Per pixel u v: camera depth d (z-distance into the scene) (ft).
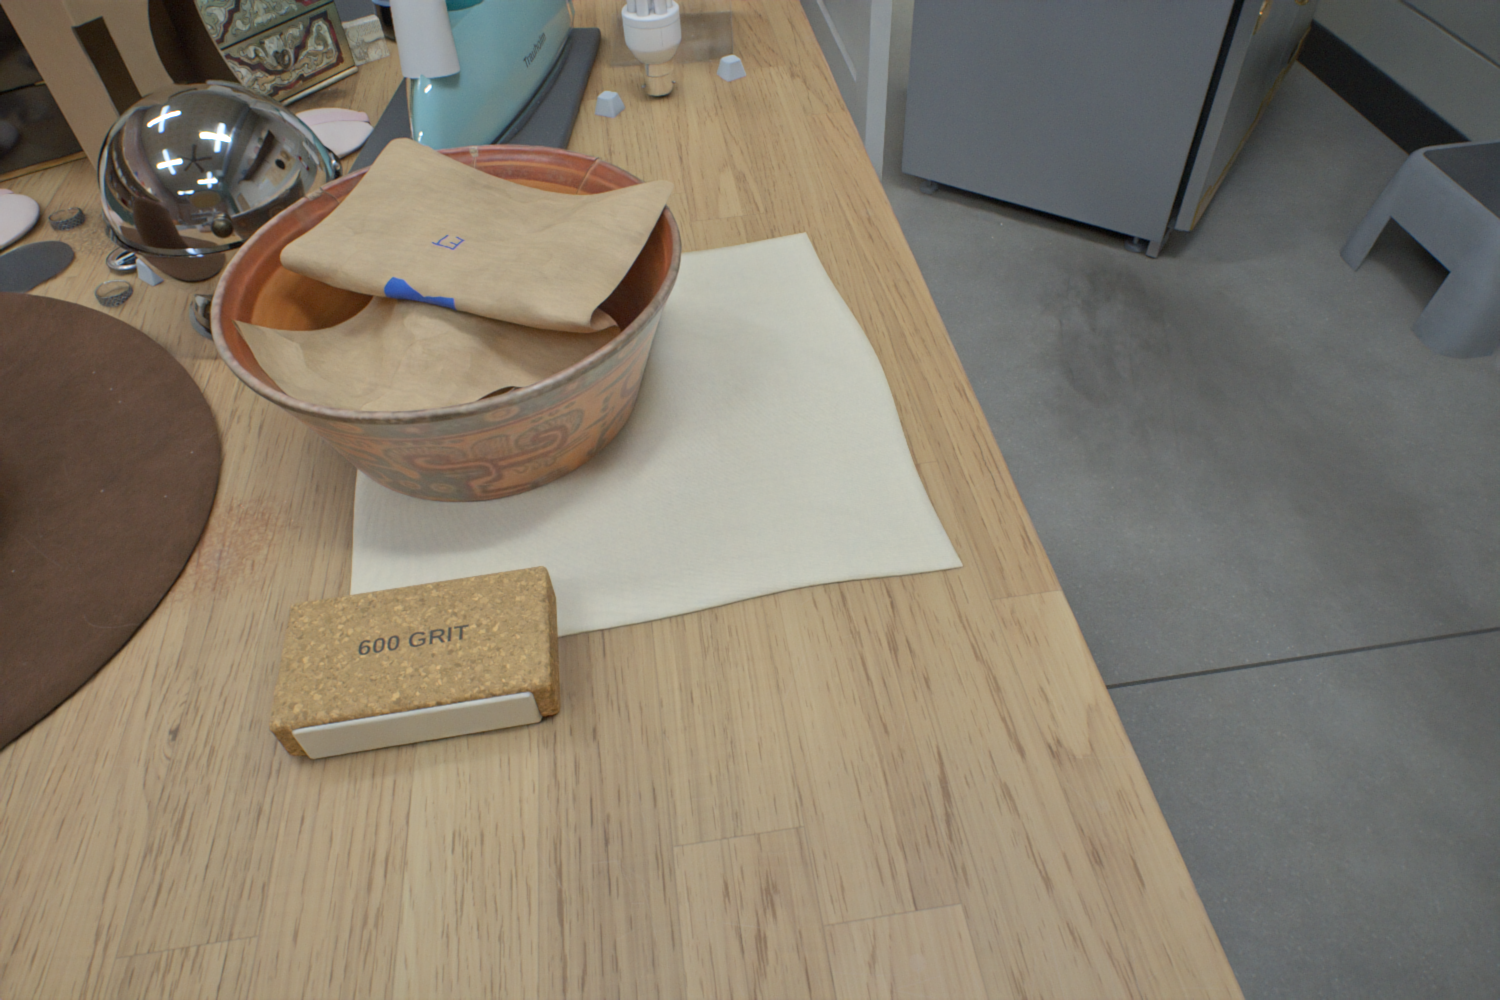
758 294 1.989
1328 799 3.957
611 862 1.223
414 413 1.358
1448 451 5.197
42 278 2.126
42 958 1.174
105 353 1.891
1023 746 1.304
